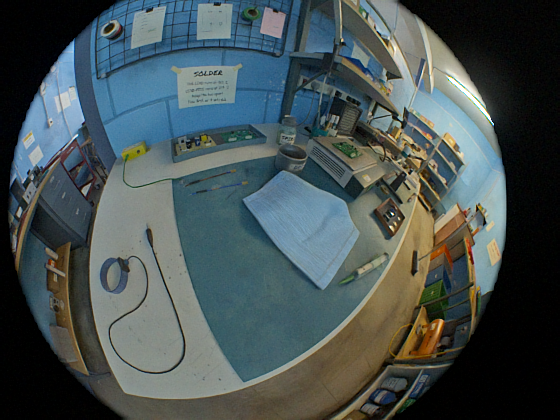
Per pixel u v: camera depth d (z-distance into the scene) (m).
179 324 0.135
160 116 0.355
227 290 0.180
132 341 0.092
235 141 0.422
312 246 0.233
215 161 0.356
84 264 0.594
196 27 0.155
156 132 0.389
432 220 1.652
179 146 0.367
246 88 0.421
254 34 0.238
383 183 0.425
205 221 0.244
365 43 0.246
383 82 0.432
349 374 0.395
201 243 0.218
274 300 0.178
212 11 0.110
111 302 0.118
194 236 0.224
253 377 0.099
